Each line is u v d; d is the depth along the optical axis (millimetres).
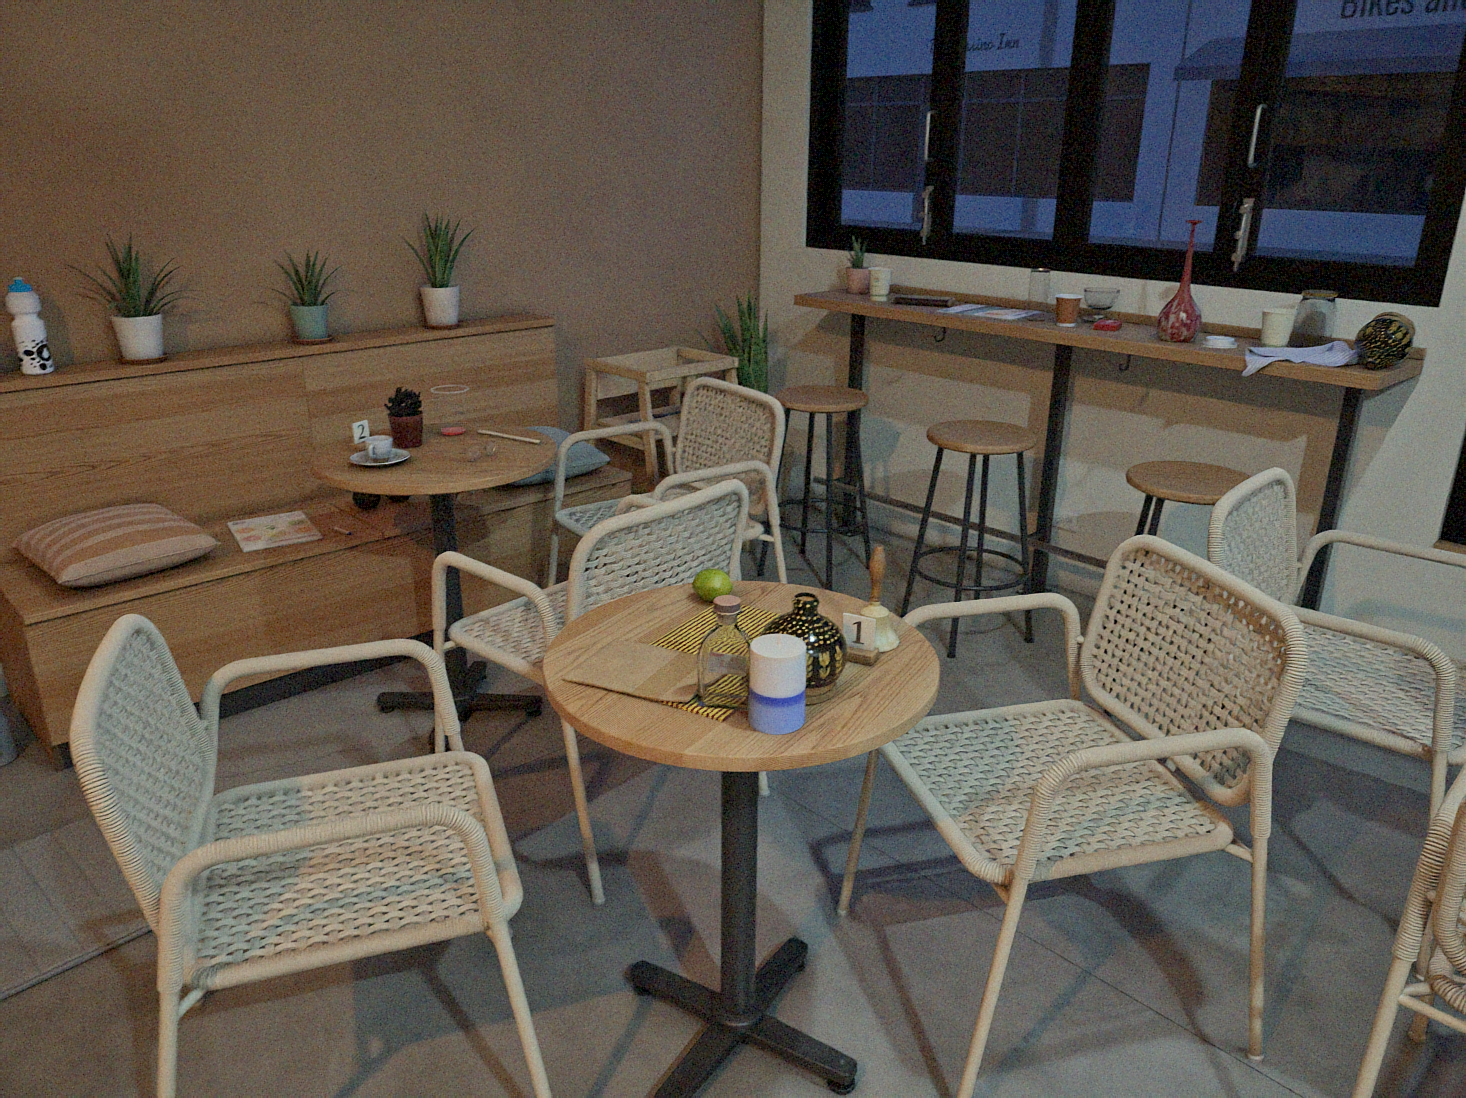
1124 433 3588
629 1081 1840
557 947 2145
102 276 2997
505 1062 1876
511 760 2791
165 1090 1423
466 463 2656
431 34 3433
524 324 3745
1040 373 3765
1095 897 2295
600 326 4160
